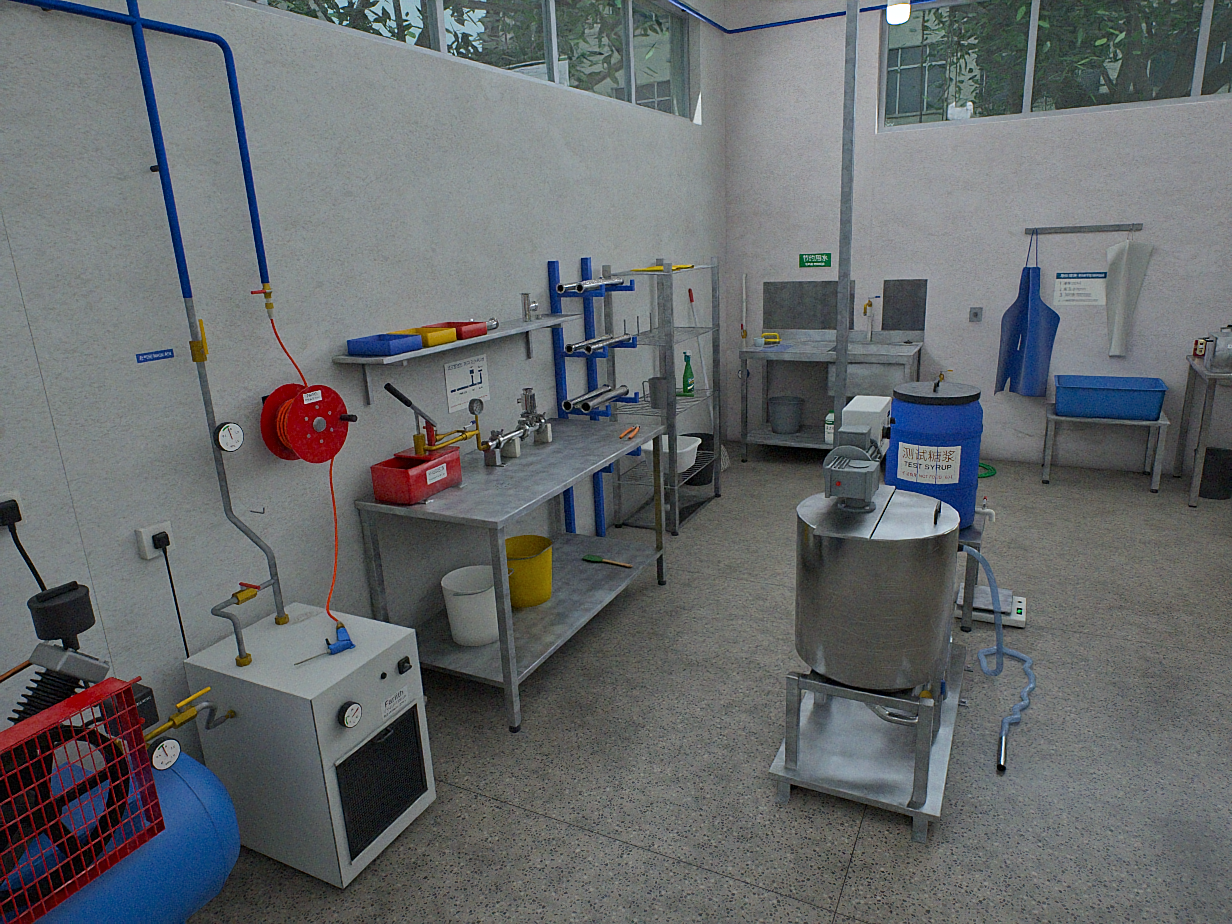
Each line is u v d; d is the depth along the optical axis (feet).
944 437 10.831
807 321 20.136
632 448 11.572
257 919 7.007
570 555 12.929
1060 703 9.516
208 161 7.605
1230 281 16.097
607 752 9.028
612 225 14.970
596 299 14.658
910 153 18.095
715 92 19.035
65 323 6.594
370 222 9.521
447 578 10.461
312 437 8.241
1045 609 11.783
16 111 6.152
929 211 18.233
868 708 8.377
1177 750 8.595
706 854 7.486
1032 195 17.244
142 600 7.388
